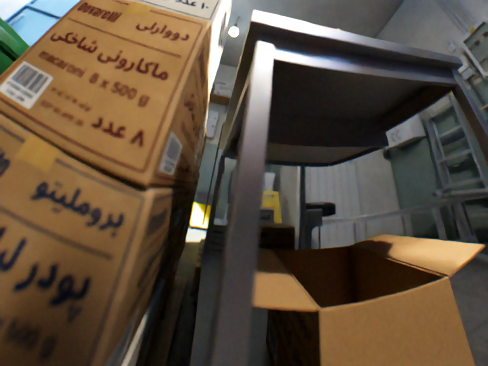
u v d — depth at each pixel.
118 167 0.138
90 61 0.216
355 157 0.648
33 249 0.060
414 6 2.407
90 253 0.076
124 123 0.176
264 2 2.906
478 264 0.439
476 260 0.474
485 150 0.228
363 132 0.550
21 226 0.066
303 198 0.859
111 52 0.239
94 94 0.186
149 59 0.253
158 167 0.165
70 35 0.233
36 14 1.588
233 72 3.880
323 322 0.096
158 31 0.297
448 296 0.100
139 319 0.088
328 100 0.492
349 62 0.338
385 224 1.281
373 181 1.683
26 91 0.147
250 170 0.168
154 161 0.158
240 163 0.172
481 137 0.247
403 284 0.160
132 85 0.215
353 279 0.250
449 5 1.804
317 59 0.327
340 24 3.062
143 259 0.103
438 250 0.180
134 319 0.076
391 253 0.227
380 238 0.312
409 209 0.804
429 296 0.105
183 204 0.398
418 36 2.210
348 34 0.361
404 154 1.755
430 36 2.005
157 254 0.147
